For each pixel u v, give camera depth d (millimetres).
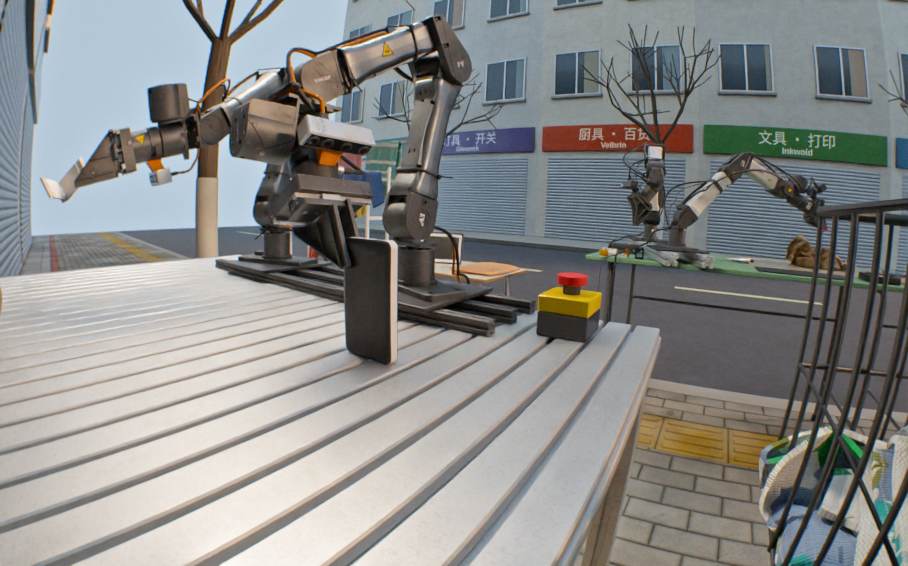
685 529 952
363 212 2378
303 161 437
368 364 386
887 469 135
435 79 601
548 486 214
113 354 306
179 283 653
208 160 3486
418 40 553
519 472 228
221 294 606
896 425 993
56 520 106
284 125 403
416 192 591
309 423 262
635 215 1597
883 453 143
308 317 530
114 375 266
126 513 132
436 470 226
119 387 250
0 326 288
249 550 138
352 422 273
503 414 304
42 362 247
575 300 492
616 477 558
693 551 858
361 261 391
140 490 151
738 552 822
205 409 252
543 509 194
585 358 436
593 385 378
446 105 624
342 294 623
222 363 340
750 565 766
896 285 956
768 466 197
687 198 1417
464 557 167
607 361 431
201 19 3219
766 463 197
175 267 817
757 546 829
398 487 205
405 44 536
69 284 534
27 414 170
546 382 382
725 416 1628
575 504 197
